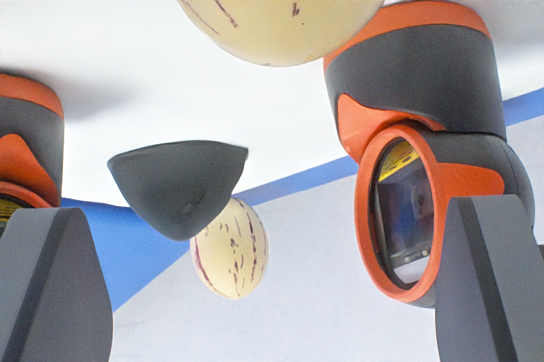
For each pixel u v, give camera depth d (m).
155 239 0.742
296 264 0.826
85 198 0.630
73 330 0.073
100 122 0.462
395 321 0.734
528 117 0.562
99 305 0.083
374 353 0.744
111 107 0.438
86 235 0.079
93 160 0.533
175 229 0.524
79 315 0.076
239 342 0.863
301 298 0.814
